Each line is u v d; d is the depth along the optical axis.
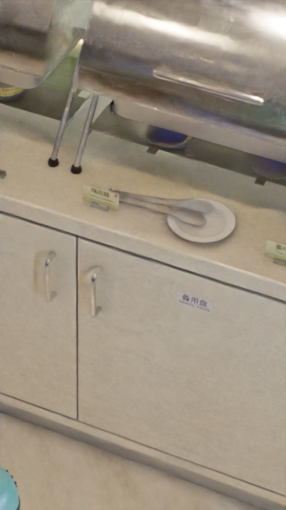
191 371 2.957
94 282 2.844
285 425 2.940
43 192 2.859
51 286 2.972
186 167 2.951
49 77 3.213
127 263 2.816
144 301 2.872
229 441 3.062
